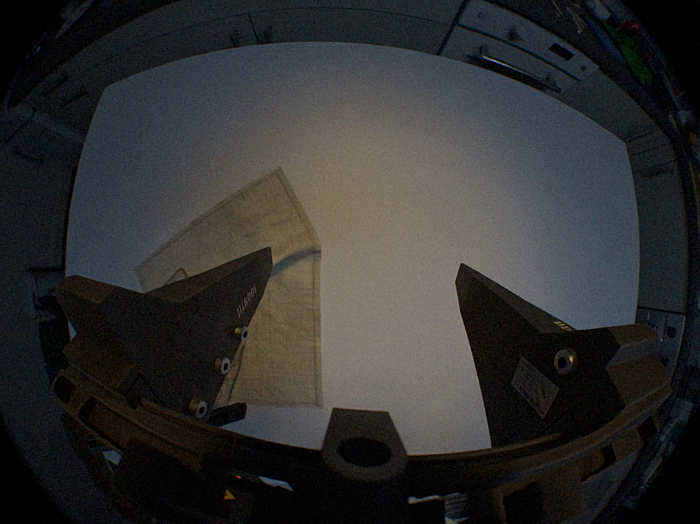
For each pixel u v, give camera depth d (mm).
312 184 329
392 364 332
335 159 330
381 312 332
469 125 338
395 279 333
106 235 315
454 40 460
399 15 418
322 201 330
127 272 317
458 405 336
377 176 332
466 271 100
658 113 278
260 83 326
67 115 542
